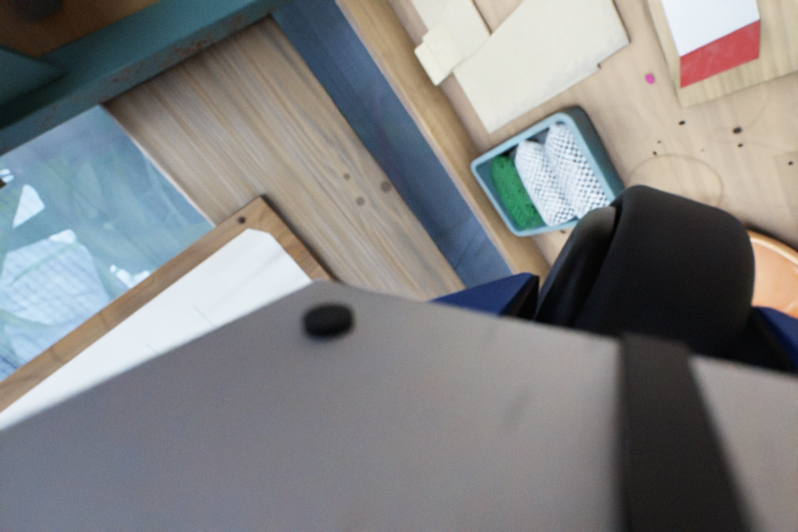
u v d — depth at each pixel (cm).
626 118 35.5
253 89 44.5
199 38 36.7
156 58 34.9
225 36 39.3
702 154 32.9
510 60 39.3
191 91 41.7
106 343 38.1
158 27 34.0
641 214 8.0
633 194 9.0
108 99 38.4
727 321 6.8
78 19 31.9
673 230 7.7
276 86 45.6
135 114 39.4
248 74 44.2
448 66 43.7
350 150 50.1
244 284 43.7
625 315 7.2
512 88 41.5
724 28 25.4
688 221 7.9
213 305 42.3
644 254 7.5
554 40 34.6
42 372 36.0
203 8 35.6
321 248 48.7
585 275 8.3
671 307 7.0
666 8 26.9
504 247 56.2
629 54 31.7
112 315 38.3
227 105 43.3
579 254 8.7
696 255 7.3
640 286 7.2
